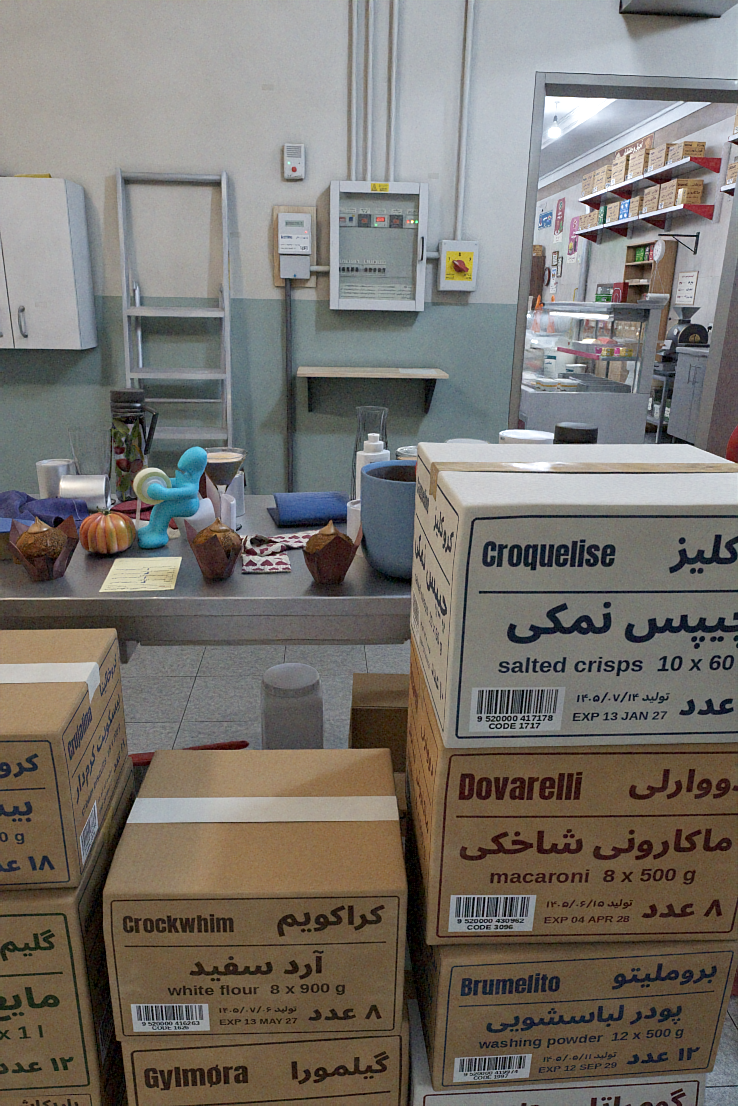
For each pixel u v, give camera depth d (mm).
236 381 3228
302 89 2893
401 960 863
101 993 913
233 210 3015
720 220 7175
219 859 869
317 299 3140
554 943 877
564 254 11774
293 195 3009
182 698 2496
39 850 812
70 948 837
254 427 3295
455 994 869
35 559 1109
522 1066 914
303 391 3257
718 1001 908
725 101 3145
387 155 2983
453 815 810
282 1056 917
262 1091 932
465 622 722
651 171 7846
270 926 838
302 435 3318
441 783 798
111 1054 970
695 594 726
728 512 703
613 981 881
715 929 875
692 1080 956
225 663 2739
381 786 1002
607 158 10006
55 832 807
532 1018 889
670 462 871
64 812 800
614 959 872
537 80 2928
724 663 753
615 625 731
